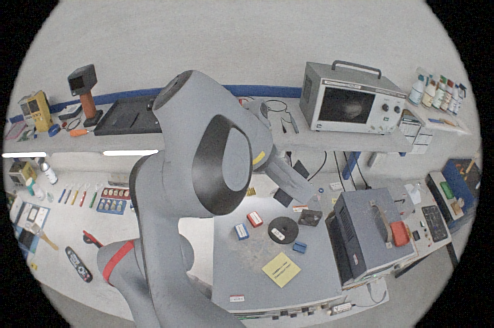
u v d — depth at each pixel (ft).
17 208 2.372
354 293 2.115
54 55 1.926
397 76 2.442
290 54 2.351
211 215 0.765
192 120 0.749
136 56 2.240
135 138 1.871
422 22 1.750
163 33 2.093
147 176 0.835
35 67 1.928
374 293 2.056
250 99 2.439
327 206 3.195
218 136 0.745
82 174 3.457
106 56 2.162
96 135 1.884
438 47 1.947
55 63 2.016
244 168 0.812
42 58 1.879
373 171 3.805
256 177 3.621
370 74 1.937
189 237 2.766
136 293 1.107
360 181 3.983
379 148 1.938
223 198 0.722
